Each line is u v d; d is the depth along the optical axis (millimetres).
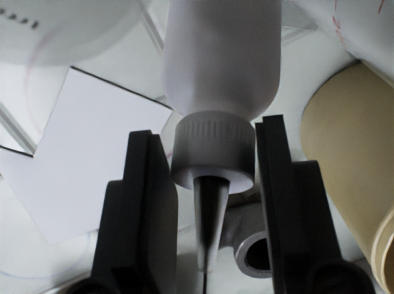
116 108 290
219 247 326
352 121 257
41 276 358
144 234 94
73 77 276
